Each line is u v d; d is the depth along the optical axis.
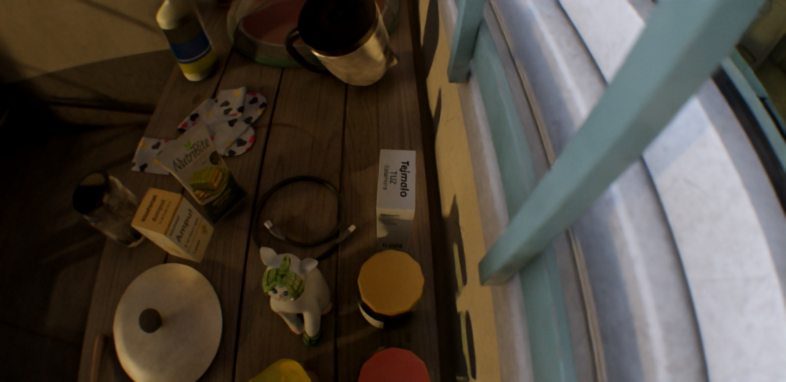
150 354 0.403
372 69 0.588
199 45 0.635
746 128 0.097
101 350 0.402
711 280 0.097
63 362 0.969
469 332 0.380
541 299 0.121
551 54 0.187
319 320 0.417
